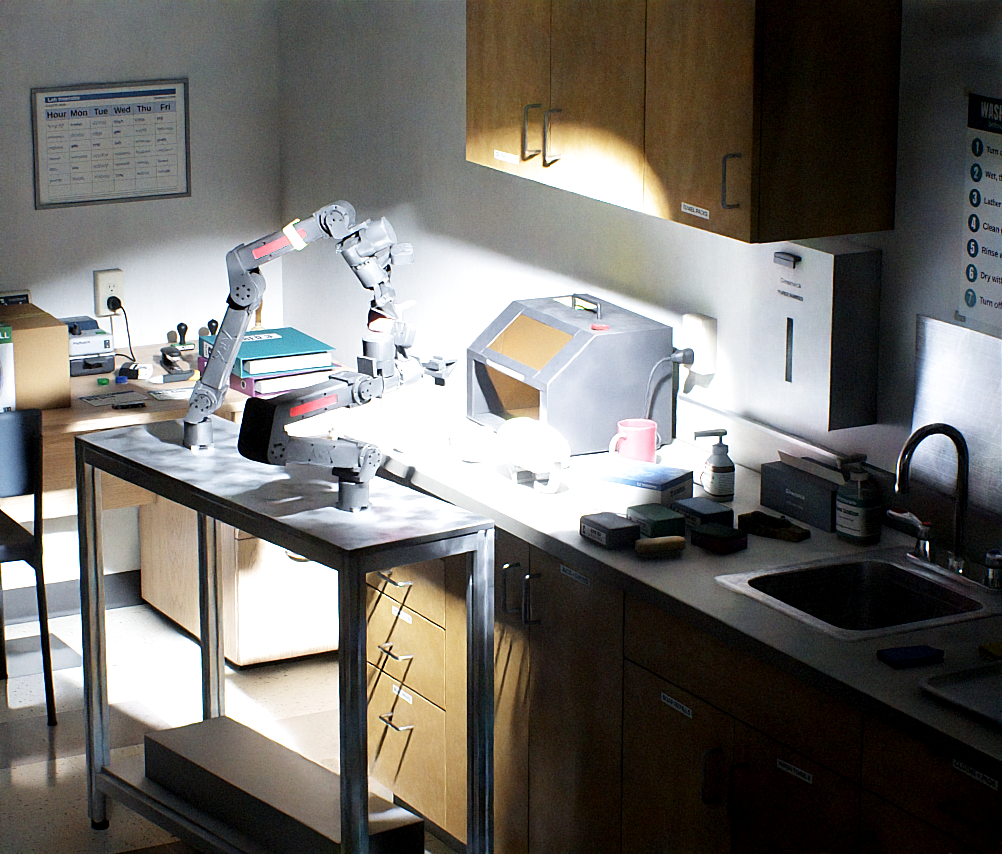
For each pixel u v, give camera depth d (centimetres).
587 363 615.2
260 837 606.1
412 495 586.6
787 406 577.8
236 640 753.0
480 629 572.6
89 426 715.6
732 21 539.9
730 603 520.8
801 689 497.7
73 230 780.4
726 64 543.4
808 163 545.9
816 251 562.6
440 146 720.1
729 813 516.3
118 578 808.9
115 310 786.9
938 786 466.1
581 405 616.9
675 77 559.5
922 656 488.1
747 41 536.3
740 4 536.9
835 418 566.4
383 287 609.1
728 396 617.8
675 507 570.1
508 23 614.6
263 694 741.0
